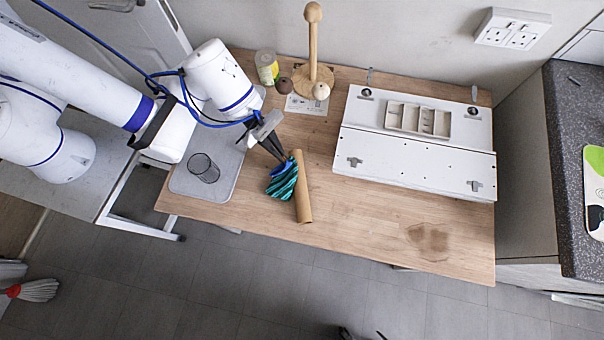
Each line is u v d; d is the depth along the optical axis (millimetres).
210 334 1352
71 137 903
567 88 759
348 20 833
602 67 783
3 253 1499
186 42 950
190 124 631
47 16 916
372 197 820
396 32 835
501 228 863
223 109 613
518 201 811
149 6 797
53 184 931
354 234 782
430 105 869
